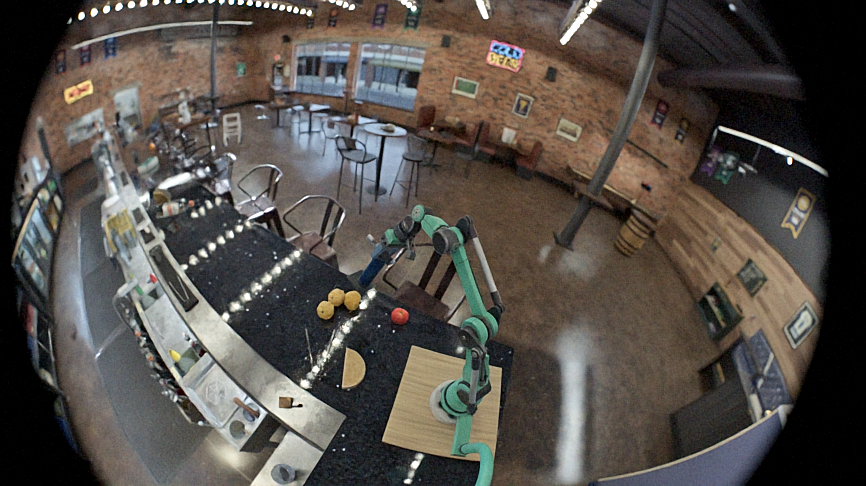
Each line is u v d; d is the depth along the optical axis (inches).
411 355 29.37
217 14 137.63
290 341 27.00
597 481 32.14
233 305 27.99
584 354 78.11
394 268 99.96
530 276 113.56
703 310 111.67
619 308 104.74
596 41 161.02
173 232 33.90
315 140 212.45
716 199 125.61
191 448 24.88
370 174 169.09
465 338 16.84
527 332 84.88
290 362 24.70
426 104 282.59
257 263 35.60
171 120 125.96
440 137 184.25
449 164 222.62
